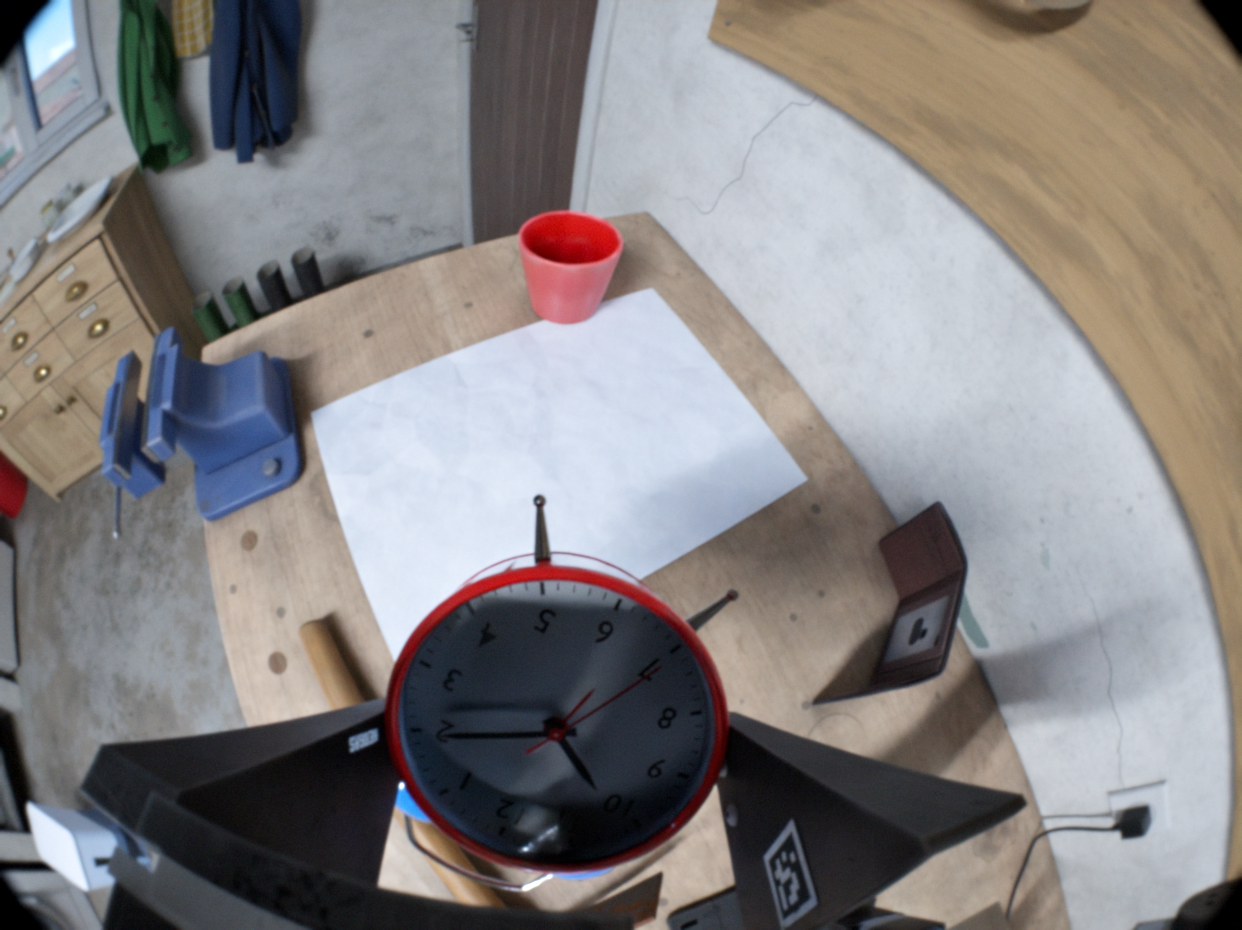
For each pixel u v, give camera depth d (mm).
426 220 1723
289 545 375
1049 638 329
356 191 1436
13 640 624
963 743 373
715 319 585
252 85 790
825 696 388
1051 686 329
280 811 50
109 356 870
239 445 372
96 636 871
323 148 1210
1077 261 211
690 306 589
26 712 550
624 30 522
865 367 463
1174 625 191
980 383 346
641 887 265
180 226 1055
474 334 517
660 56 498
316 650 316
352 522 396
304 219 1396
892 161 328
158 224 957
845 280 440
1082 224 194
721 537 448
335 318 503
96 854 346
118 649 889
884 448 477
